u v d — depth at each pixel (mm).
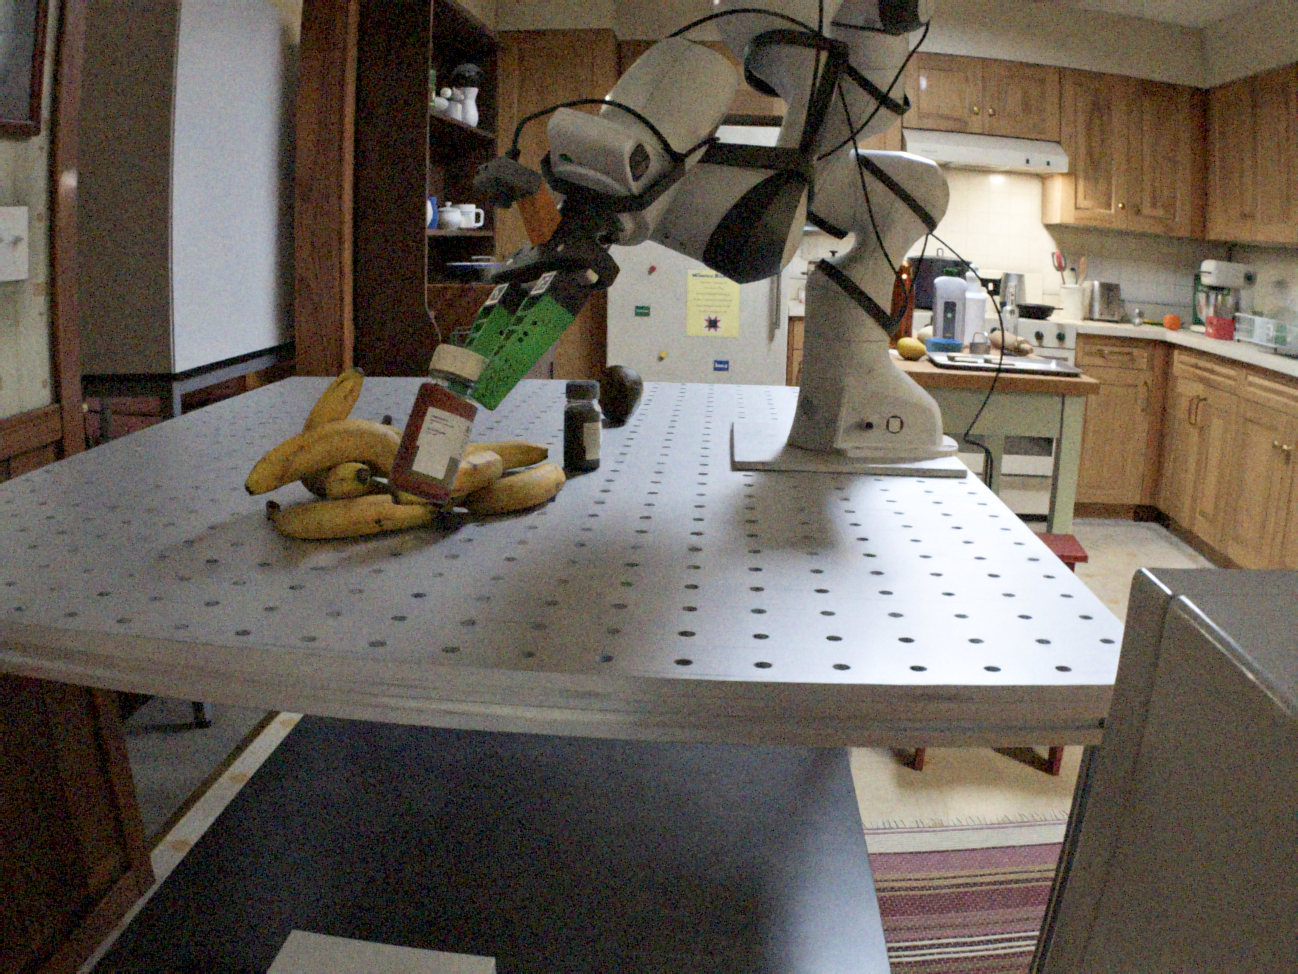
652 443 1403
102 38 2034
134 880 1688
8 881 1322
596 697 659
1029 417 2541
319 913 1395
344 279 2746
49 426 1464
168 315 2174
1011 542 956
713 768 1891
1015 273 4611
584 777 1851
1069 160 4439
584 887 1506
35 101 1314
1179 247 4758
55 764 1485
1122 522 4541
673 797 1784
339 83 2615
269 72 2547
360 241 2812
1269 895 179
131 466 1221
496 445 1200
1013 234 4844
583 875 1539
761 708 662
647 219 746
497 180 707
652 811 1736
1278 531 3218
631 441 1414
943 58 4394
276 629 709
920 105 4465
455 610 762
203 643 676
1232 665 215
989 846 1972
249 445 1358
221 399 5634
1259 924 180
